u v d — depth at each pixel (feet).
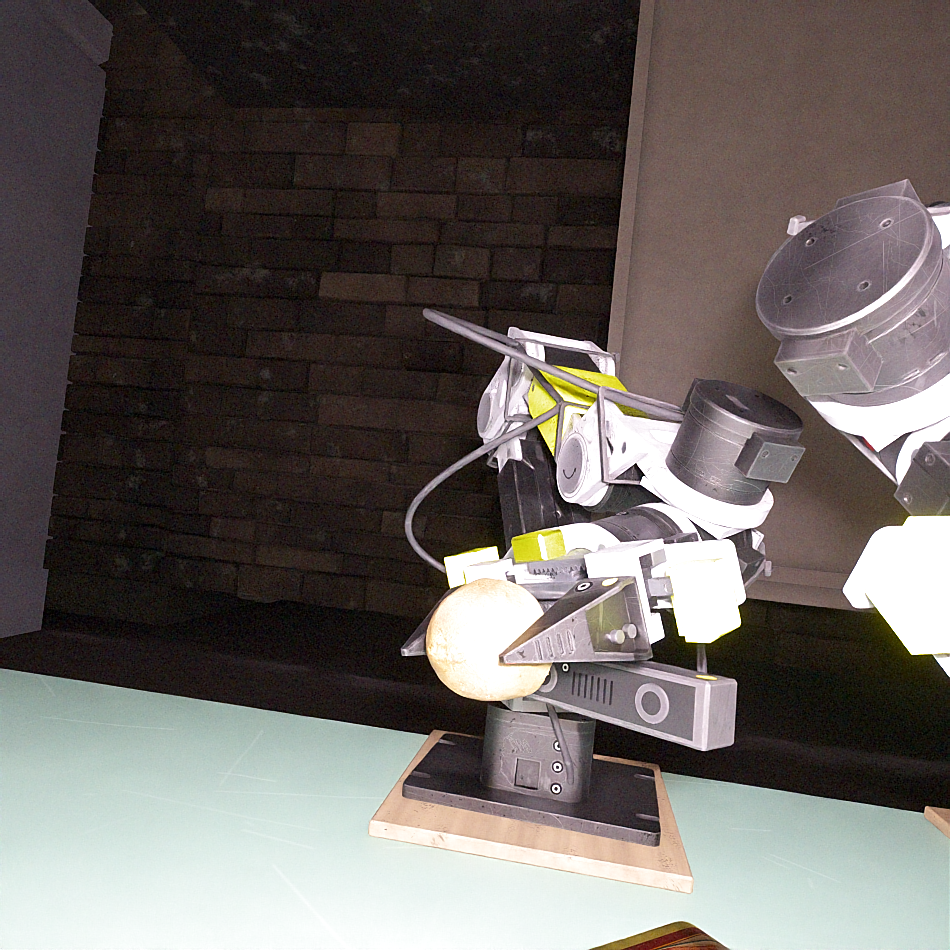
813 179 6.625
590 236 11.936
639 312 6.820
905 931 1.393
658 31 6.946
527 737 1.714
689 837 1.713
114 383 13.276
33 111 12.097
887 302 0.715
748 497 1.210
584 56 10.662
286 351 12.716
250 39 11.091
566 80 11.300
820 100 6.655
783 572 6.378
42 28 12.117
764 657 11.103
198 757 1.889
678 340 6.745
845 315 0.737
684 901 1.419
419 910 1.293
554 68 11.026
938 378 0.787
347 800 1.721
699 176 6.800
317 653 13.796
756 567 1.331
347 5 10.083
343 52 11.175
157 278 13.261
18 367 12.296
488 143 12.321
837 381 0.772
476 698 0.988
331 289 12.659
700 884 1.493
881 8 6.612
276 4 10.217
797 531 6.471
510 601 0.979
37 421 12.822
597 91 11.506
